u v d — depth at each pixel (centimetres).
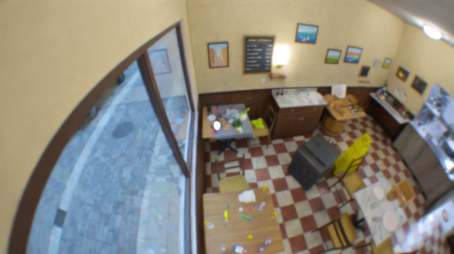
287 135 308.7
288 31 212.1
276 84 275.5
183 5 154.7
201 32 202.0
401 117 236.9
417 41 166.6
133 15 48.4
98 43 30.8
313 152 207.0
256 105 302.5
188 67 195.5
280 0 179.5
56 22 15.2
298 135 319.4
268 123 328.5
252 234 128.0
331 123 291.8
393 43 221.0
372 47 231.2
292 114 271.1
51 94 17.3
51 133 17.1
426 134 170.1
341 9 184.8
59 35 17.0
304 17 197.2
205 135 230.2
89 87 28.9
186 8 175.8
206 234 128.6
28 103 11.9
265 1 180.2
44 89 15.4
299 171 228.4
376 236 99.1
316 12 191.2
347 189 177.5
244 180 203.7
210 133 233.1
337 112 261.9
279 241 120.3
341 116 252.9
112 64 38.7
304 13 192.8
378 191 139.3
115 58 40.1
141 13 55.1
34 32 10.6
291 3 182.6
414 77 199.9
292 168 243.2
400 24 186.7
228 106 282.5
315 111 273.6
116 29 38.5
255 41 218.7
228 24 199.0
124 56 45.5
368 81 284.7
